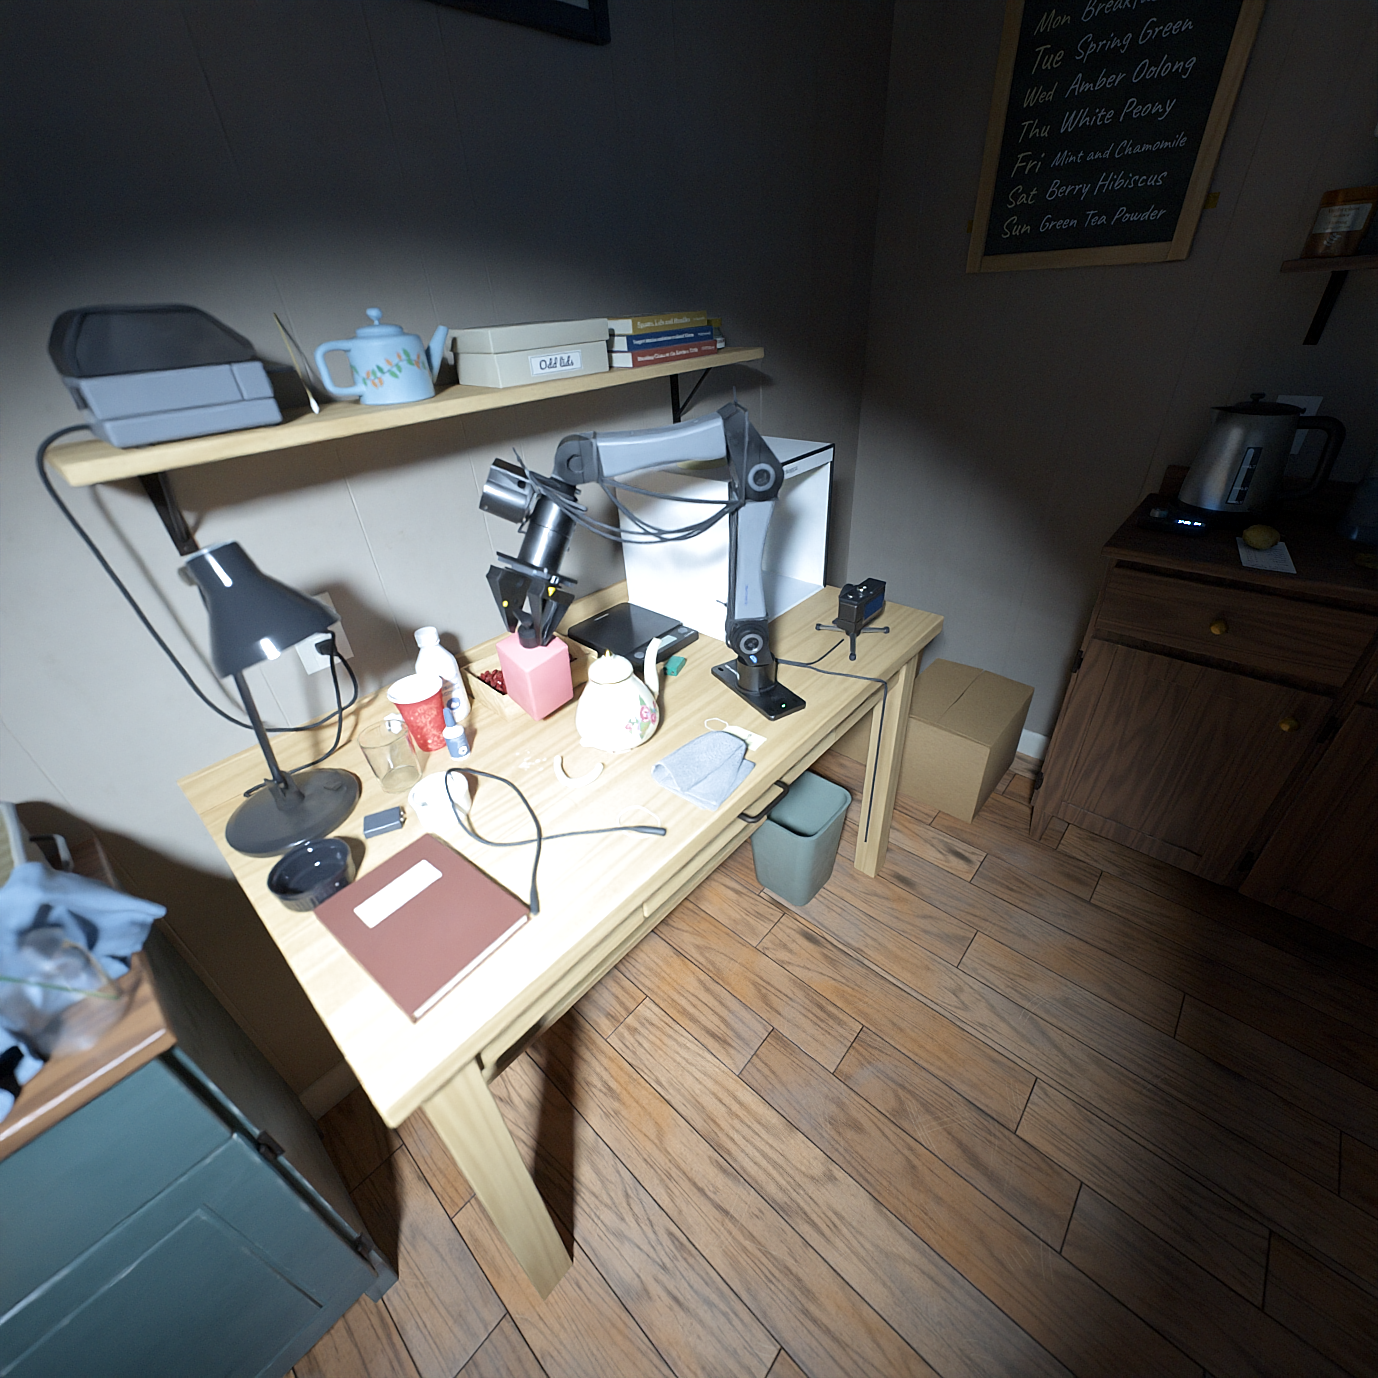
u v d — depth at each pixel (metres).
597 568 1.324
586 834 0.816
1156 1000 1.335
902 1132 1.156
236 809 0.872
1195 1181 1.071
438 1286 1.010
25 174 0.607
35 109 0.599
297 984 1.113
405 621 1.044
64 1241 0.586
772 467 0.847
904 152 1.555
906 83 1.493
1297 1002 1.315
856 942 1.492
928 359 1.725
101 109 0.629
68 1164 0.567
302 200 0.768
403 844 0.819
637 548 1.294
